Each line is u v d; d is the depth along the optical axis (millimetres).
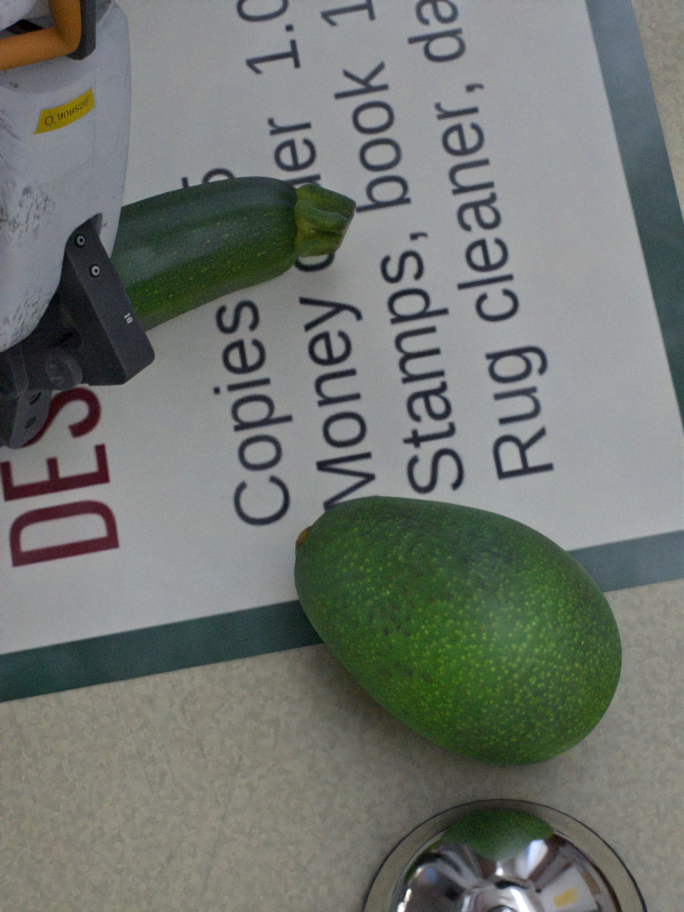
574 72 747
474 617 621
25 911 674
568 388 712
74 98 565
